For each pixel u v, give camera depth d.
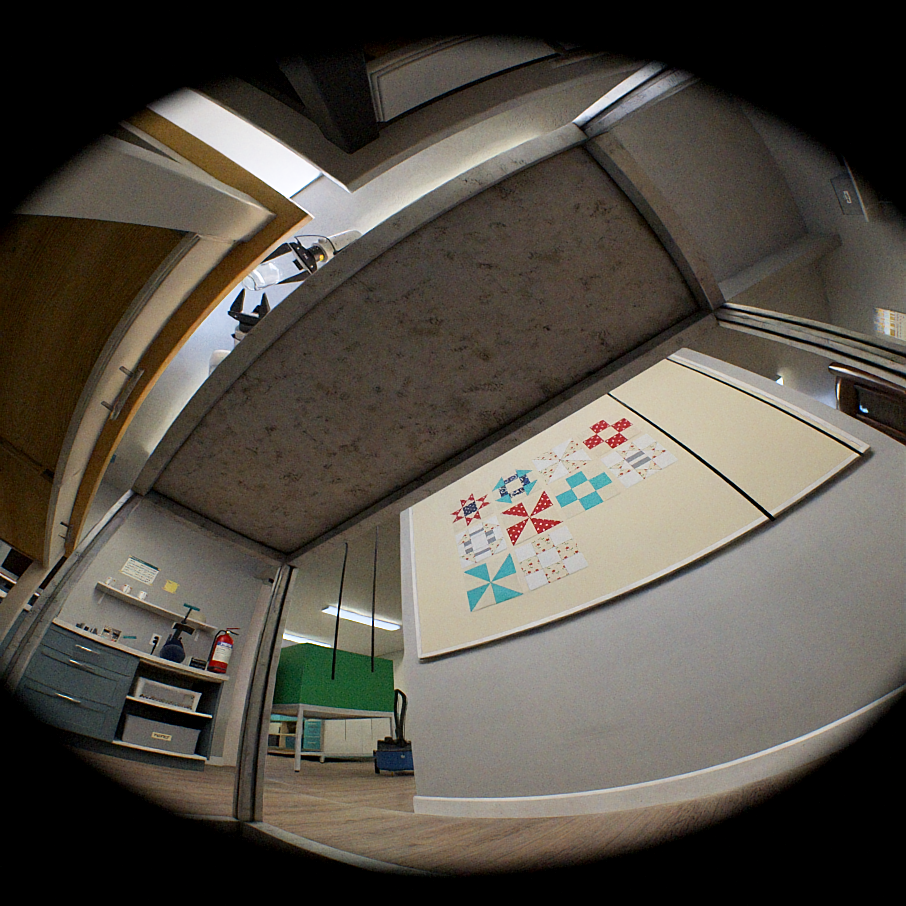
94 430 0.448
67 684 0.776
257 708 0.437
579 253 0.428
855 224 1.002
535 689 0.838
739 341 2.063
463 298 0.467
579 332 0.518
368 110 0.141
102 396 0.385
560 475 1.485
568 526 1.257
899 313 1.207
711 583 0.781
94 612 1.511
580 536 1.188
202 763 0.949
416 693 1.046
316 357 0.502
